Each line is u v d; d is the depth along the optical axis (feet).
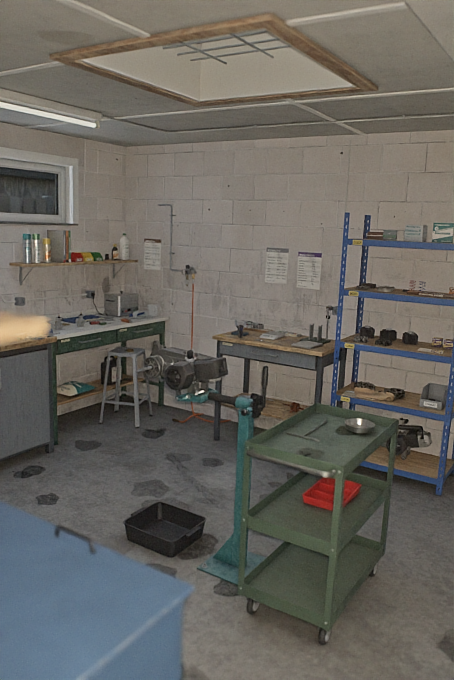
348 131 14.108
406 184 14.009
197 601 9.098
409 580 9.856
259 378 17.032
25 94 11.263
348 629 8.569
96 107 12.378
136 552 10.409
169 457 14.787
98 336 15.983
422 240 13.011
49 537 5.236
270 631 8.469
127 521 10.853
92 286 18.148
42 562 4.842
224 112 12.415
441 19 6.523
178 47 10.443
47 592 4.447
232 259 16.956
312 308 15.809
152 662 4.320
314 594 8.675
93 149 17.404
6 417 13.368
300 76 10.032
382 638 8.395
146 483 13.236
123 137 16.519
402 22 6.686
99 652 3.839
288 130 14.333
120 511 11.886
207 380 9.709
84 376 18.356
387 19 6.615
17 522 5.472
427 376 14.387
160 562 10.128
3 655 3.767
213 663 7.789
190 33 7.170
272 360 14.687
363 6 6.263
